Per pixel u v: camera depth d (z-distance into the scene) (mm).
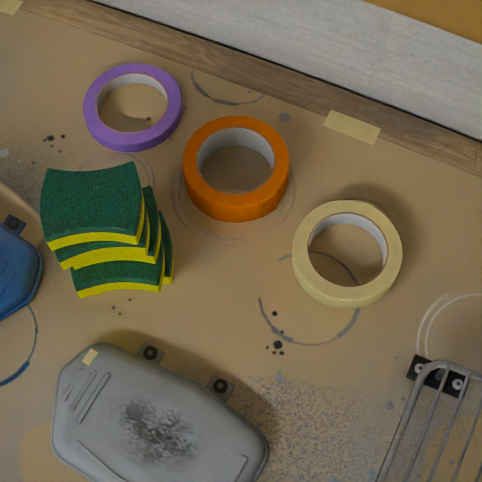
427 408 749
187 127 881
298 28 851
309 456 731
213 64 917
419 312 789
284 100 896
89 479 717
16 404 752
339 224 830
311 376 763
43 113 891
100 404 727
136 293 800
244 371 766
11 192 849
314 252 817
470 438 687
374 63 847
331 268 810
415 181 851
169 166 860
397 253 791
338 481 721
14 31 942
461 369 715
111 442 712
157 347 776
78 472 720
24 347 776
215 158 864
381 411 748
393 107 899
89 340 779
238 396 756
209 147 851
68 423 721
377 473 724
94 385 735
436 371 760
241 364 769
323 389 758
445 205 839
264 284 803
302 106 892
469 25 539
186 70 913
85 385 734
